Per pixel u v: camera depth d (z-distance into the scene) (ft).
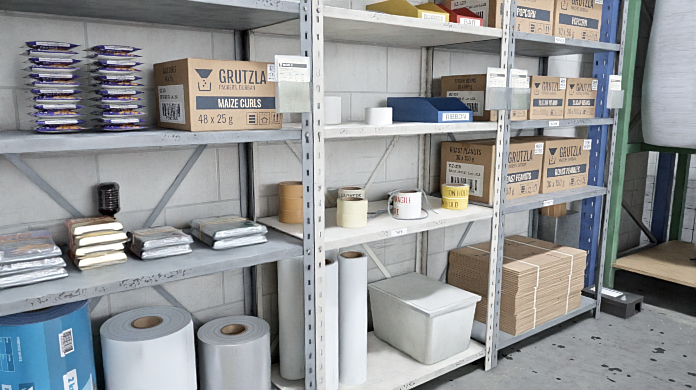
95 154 5.371
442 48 8.100
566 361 7.760
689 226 16.164
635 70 11.802
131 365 4.826
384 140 7.668
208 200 6.176
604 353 8.008
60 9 4.686
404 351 7.296
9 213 4.996
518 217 9.941
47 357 4.327
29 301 3.898
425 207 7.243
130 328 5.059
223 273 6.430
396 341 7.402
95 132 4.581
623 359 7.822
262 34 6.279
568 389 7.005
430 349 6.901
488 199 7.499
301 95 4.959
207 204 6.176
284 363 6.606
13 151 3.700
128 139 4.149
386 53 7.454
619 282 11.153
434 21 5.928
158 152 5.748
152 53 5.561
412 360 7.117
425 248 8.356
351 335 6.358
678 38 8.845
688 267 9.989
